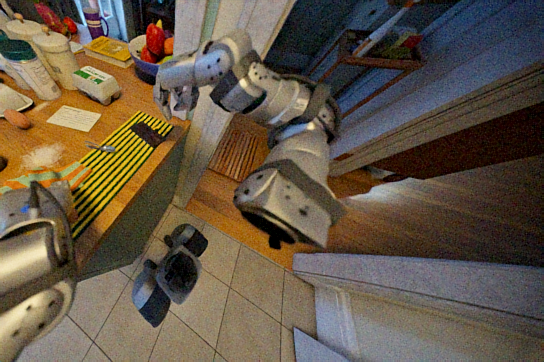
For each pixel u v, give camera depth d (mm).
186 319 925
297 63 2715
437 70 1110
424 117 1048
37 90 508
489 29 1044
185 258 370
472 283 575
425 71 1173
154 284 446
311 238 126
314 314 982
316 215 138
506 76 886
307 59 2638
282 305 990
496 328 598
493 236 1317
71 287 158
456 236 1299
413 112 1082
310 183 155
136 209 442
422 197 1462
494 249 1269
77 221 324
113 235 375
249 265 1090
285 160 166
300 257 1080
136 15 2869
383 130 1172
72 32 825
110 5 2713
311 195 150
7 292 132
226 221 1247
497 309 538
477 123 1003
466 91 951
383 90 1220
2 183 365
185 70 235
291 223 128
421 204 1426
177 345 872
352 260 823
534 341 572
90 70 526
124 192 367
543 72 863
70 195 239
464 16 1184
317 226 132
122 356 846
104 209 342
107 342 868
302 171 160
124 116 519
